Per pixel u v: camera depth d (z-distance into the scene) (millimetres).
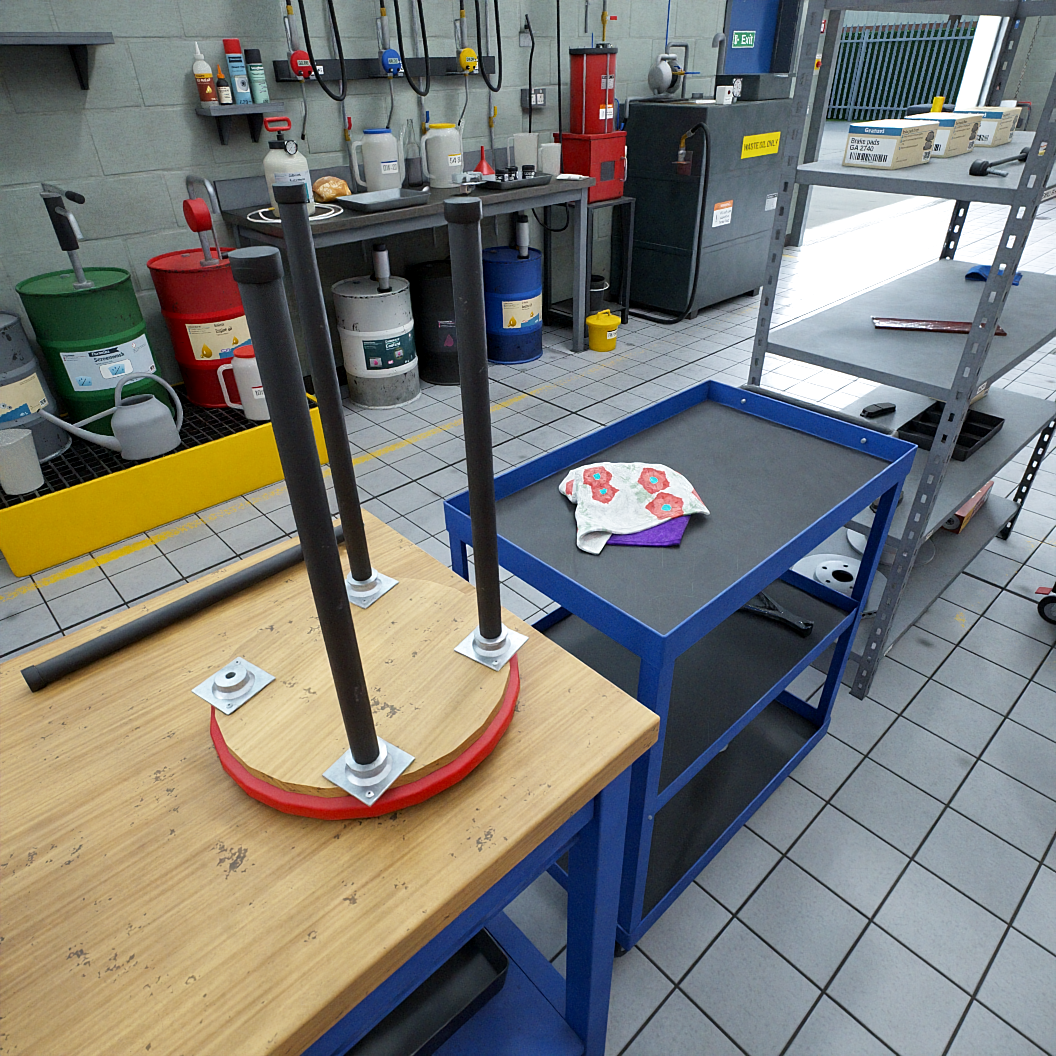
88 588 2437
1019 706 1925
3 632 2256
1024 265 5787
